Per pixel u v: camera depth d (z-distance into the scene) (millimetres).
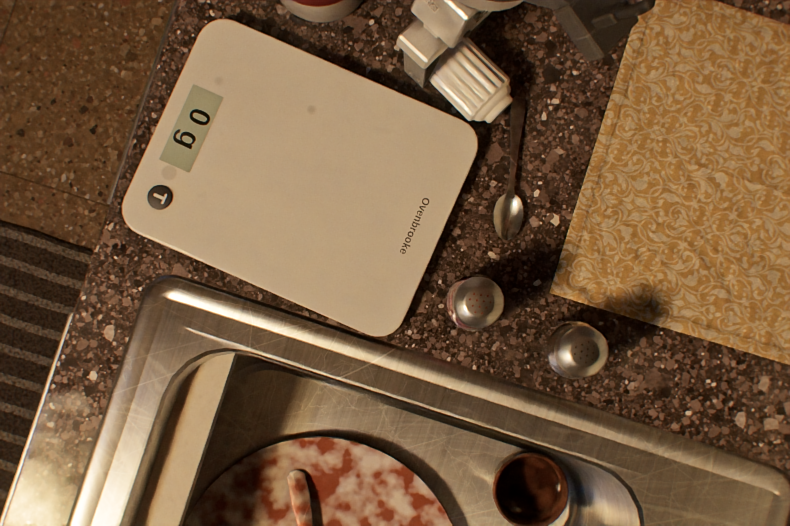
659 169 737
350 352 727
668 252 734
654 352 731
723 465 723
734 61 741
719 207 735
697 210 735
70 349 730
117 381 726
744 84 740
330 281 715
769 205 735
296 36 742
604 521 805
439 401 726
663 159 737
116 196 736
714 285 732
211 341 728
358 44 742
